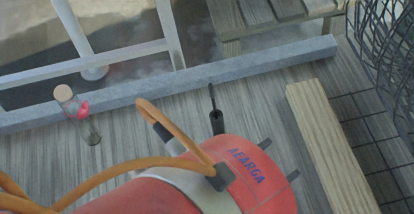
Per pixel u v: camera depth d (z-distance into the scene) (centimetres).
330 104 56.3
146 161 19.5
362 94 59.2
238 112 59.6
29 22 192.1
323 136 53.8
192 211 20.2
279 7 142.4
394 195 51.0
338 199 49.1
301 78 61.7
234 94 61.4
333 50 62.3
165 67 169.2
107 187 55.4
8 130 60.7
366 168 53.2
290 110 59.0
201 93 62.1
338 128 54.2
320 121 55.0
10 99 168.3
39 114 60.2
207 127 58.8
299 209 51.2
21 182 57.1
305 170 53.9
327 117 55.2
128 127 60.1
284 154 55.4
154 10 187.7
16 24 192.0
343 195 49.3
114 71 171.1
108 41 180.3
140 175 23.0
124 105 61.9
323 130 54.2
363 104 58.3
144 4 190.9
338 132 53.9
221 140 26.8
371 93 59.1
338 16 152.7
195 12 184.4
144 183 21.4
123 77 169.0
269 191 24.8
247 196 23.8
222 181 21.3
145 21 184.5
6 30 190.5
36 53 180.7
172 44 139.8
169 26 133.3
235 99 60.9
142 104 25.1
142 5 190.7
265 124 58.1
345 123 57.0
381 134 55.5
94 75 169.6
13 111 61.0
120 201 19.9
